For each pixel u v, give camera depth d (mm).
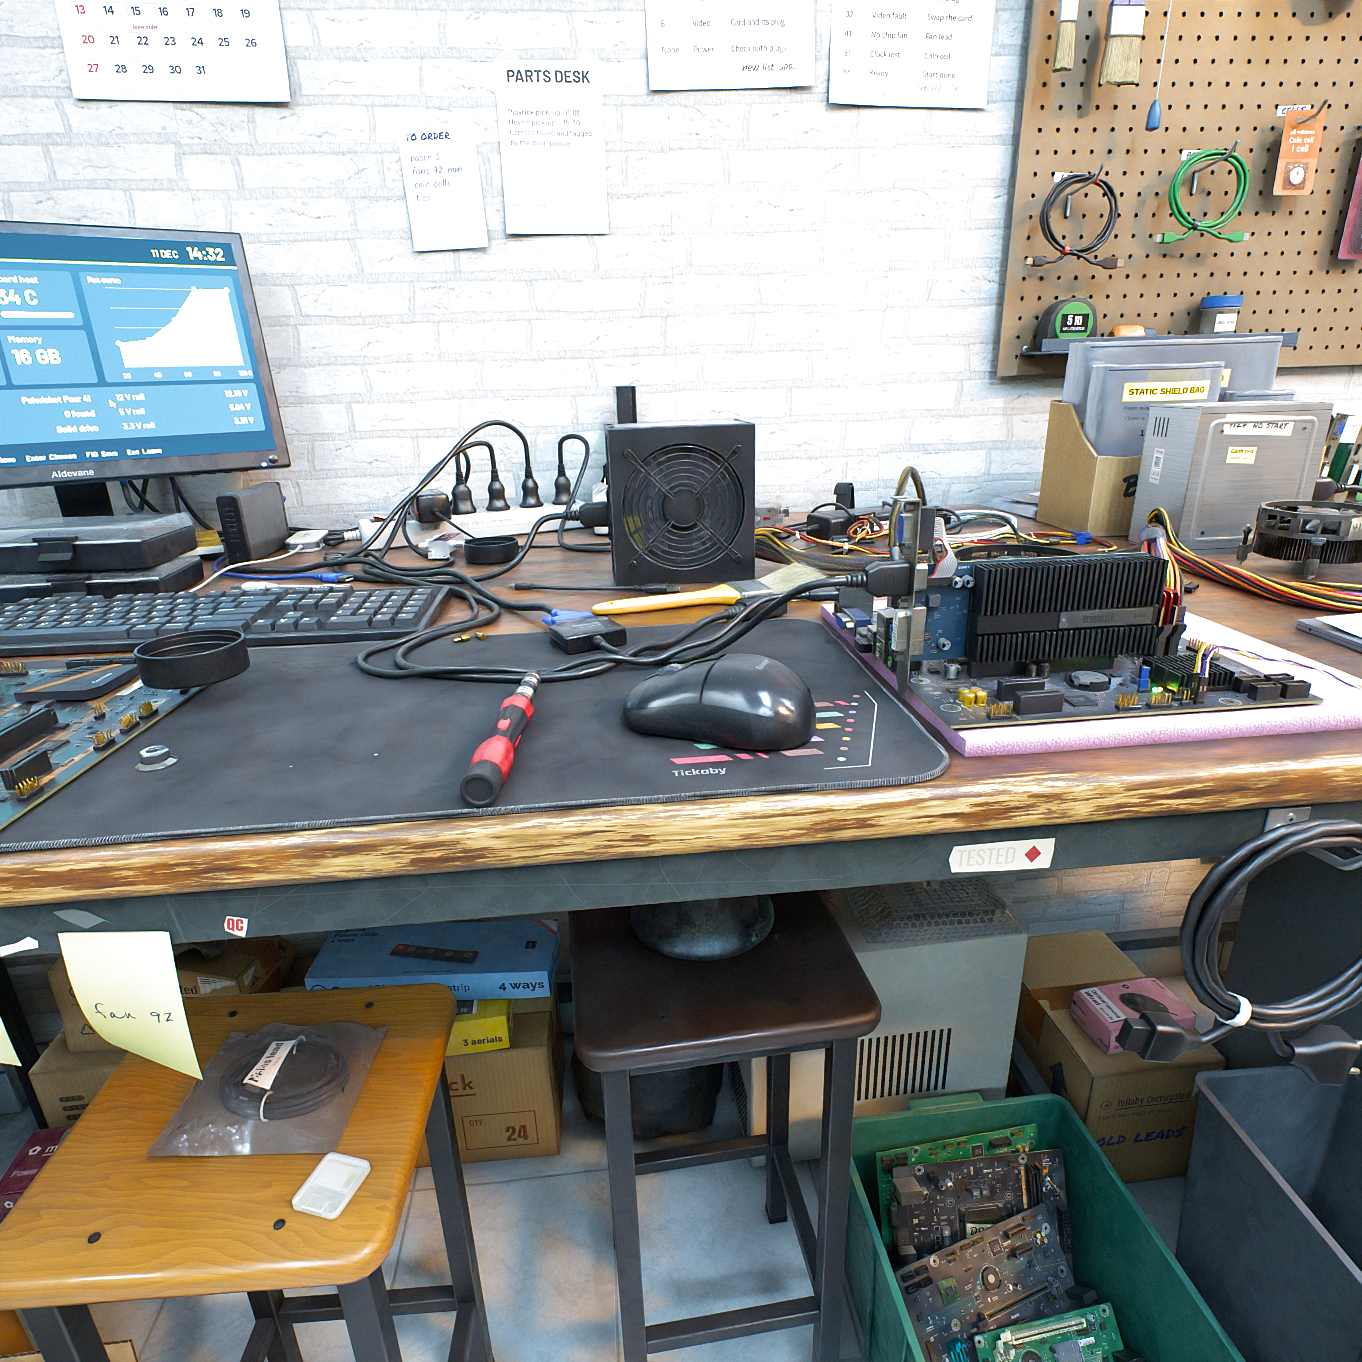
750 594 747
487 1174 1281
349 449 1167
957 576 496
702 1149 1138
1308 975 1032
